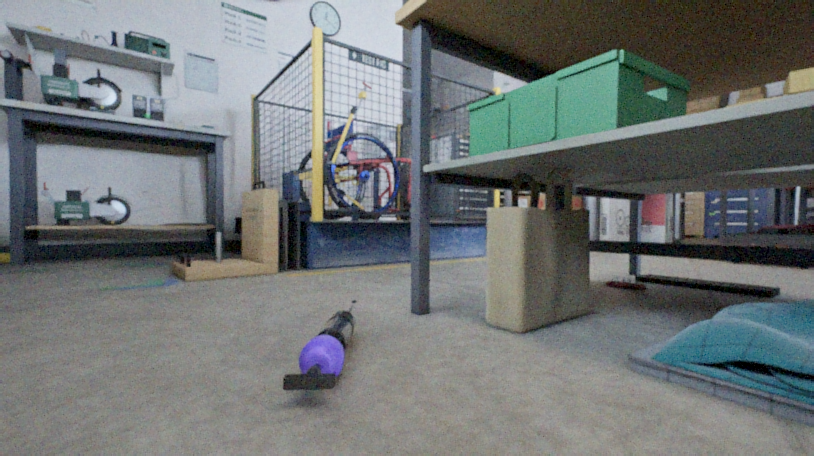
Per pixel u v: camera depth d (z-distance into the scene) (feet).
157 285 4.916
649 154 2.465
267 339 2.714
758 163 2.855
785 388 1.727
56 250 8.199
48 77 7.190
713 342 2.011
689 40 3.803
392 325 3.081
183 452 1.408
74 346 2.589
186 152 9.586
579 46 3.903
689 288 4.947
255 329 2.962
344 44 6.536
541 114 2.770
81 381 2.032
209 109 9.883
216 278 5.491
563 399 1.827
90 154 8.506
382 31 13.029
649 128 1.897
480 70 21.292
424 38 3.394
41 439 1.508
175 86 9.436
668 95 2.685
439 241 8.348
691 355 2.037
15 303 3.925
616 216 12.247
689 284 4.970
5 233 7.768
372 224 7.303
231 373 2.117
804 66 4.482
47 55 8.100
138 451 1.418
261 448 1.427
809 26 3.581
